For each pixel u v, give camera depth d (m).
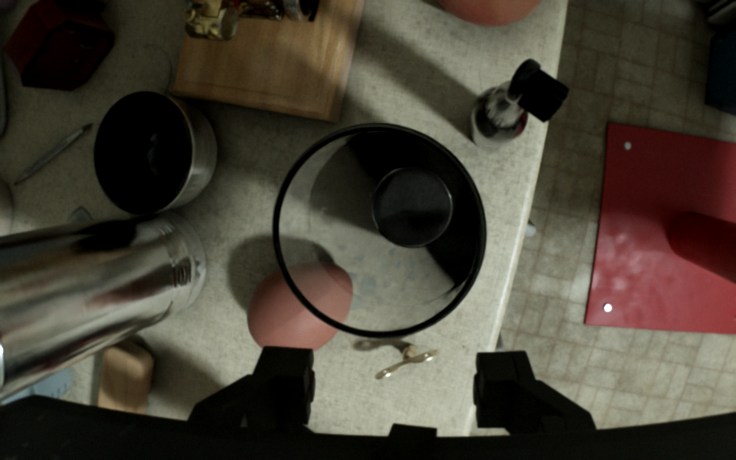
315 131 0.367
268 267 0.385
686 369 1.196
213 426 0.109
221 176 0.384
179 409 0.416
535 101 0.130
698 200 1.135
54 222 0.420
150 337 0.413
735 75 0.916
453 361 0.368
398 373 0.376
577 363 1.251
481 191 0.351
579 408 0.122
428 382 0.373
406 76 0.351
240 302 0.393
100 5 0.369
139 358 0.382
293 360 0.148
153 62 0.384
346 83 0.356
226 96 0.345
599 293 1.210
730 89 0.951
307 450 0.102
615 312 1.207
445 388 0.371
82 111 0.402
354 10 0.329
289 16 0.304
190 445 0.101
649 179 1.156
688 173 1.133
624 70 1.147
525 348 1.272
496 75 0.339
